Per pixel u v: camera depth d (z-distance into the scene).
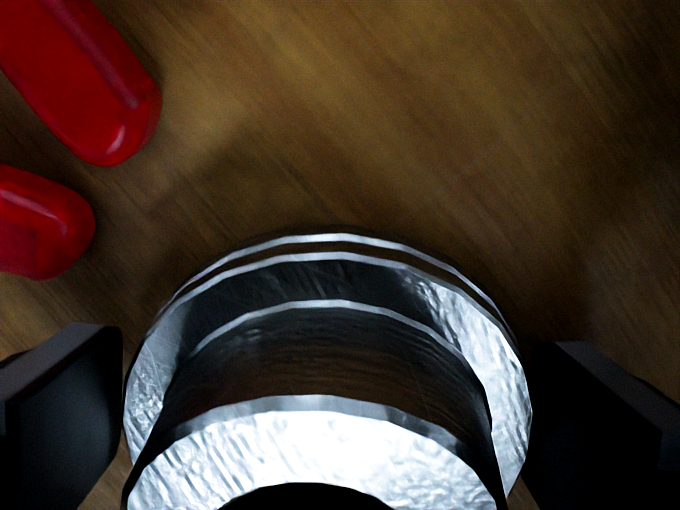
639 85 0.077
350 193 0.091
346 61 0.088
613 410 0.057
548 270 0.085
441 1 0.082
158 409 0.093
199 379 0.077
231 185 0.096
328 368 0.068
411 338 0.076
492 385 0.079
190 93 0.094
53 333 0.110
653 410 0.054
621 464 0.053
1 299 0.111
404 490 0.061
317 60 0.089
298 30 0.088
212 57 0.092
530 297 0.087
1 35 0.087
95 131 0.086
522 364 0.077
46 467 0.069
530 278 0.086
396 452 0.061
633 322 0.083
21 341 0.112
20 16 0.086
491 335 0.077
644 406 0.055
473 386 0.076
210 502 0.068
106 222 0.102
